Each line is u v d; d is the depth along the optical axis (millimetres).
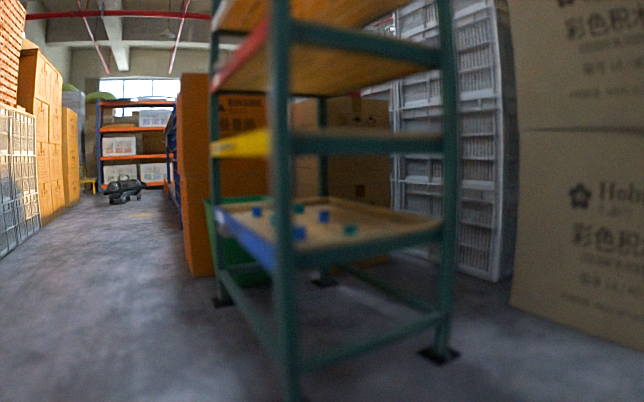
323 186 1254
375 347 650
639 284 607
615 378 519
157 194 4418
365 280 1032
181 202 1596
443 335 747
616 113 658
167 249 1755
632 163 634
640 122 599
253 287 1259
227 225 855
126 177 4912
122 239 1937
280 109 522
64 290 1090
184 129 1291
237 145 740
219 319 987
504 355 724
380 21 6584
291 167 537
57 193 2674
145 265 1471
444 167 729
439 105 1408
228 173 1390
